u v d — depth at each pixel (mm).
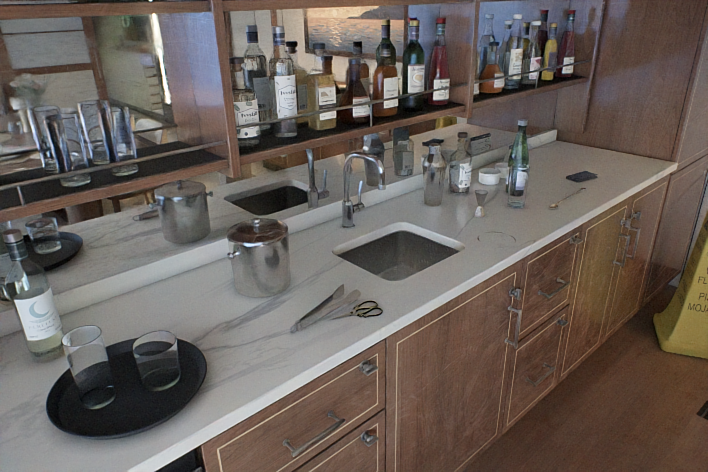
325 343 1195
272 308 1333
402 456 1526
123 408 1010
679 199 2646
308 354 1159
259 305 1348
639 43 2384
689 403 2281
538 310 1873
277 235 1341
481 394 1761
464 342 1575
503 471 1975
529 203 1964
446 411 1627
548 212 1881
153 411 1001
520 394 1992
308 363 1130
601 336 2449
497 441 2108
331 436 1266
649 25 2334
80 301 1342
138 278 1430
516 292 1663
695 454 2030
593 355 2594
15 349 1196
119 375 1099
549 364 2104
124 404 1020
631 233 2305
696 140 2545
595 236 2031
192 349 1155
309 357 1149
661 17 2290
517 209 1912
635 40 2393
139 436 950
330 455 1286
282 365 1126
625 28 2409
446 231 1747
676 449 2054
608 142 2616
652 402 2291
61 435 956
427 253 1791
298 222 1756
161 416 988
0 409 1020
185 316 1307
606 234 2104
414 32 1765
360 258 1748
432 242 1758
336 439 1283
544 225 1776
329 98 1571
